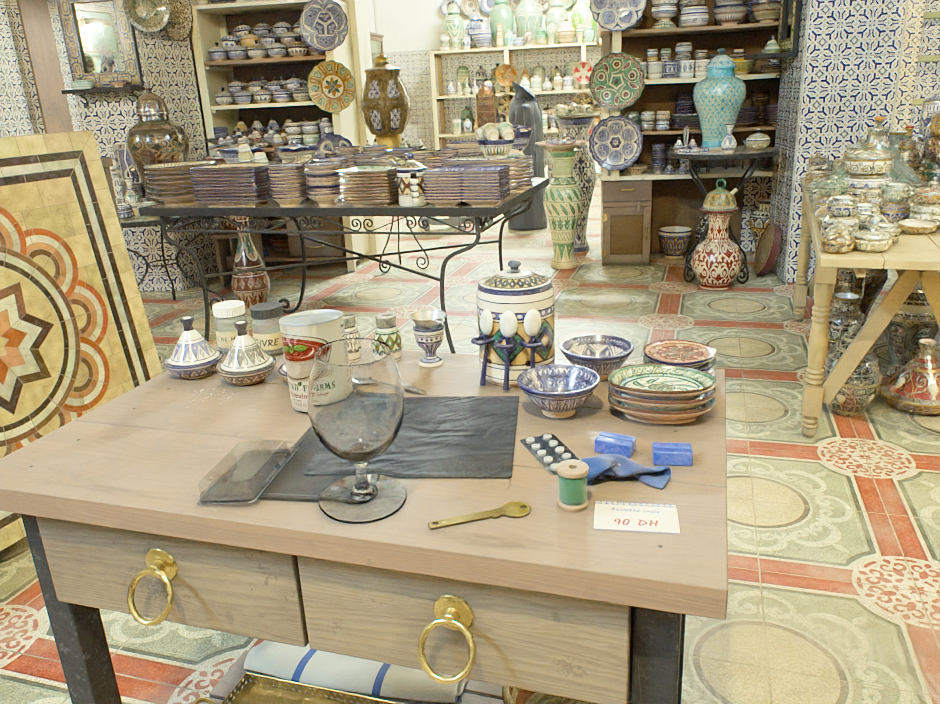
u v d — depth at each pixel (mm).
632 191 4648
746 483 2169
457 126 9655
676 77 4426
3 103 5105
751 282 4283
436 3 9729
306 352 933
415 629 726
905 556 1810
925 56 4862
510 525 694
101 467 845
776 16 4266
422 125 10240
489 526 694
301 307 4225
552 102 9923
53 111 5485
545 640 685
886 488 2107
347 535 691
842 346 2514
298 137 4810
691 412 858
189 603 809
